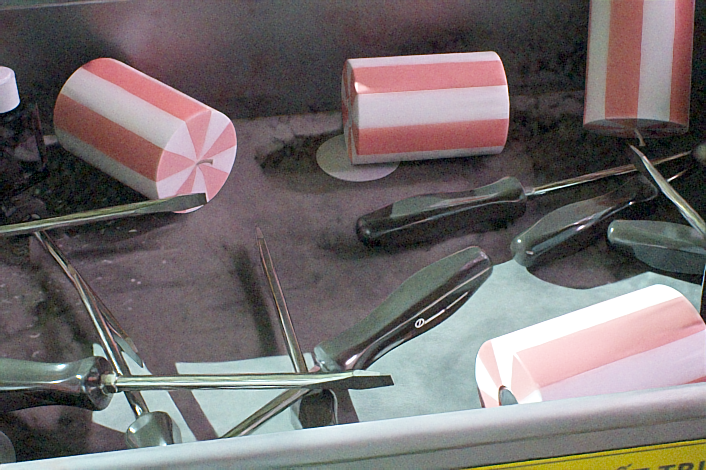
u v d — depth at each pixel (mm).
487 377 608
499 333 688
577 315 600
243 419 636
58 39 802
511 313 702
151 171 734
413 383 657
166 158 732
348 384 559
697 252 713
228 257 741
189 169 754
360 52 845
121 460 436
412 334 629
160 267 734
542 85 887
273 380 569
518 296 714
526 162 822
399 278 726
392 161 803
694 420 476
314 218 772
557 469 480
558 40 865
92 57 814
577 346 577
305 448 442
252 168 815
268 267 708
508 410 455
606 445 476
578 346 578
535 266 735
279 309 680
